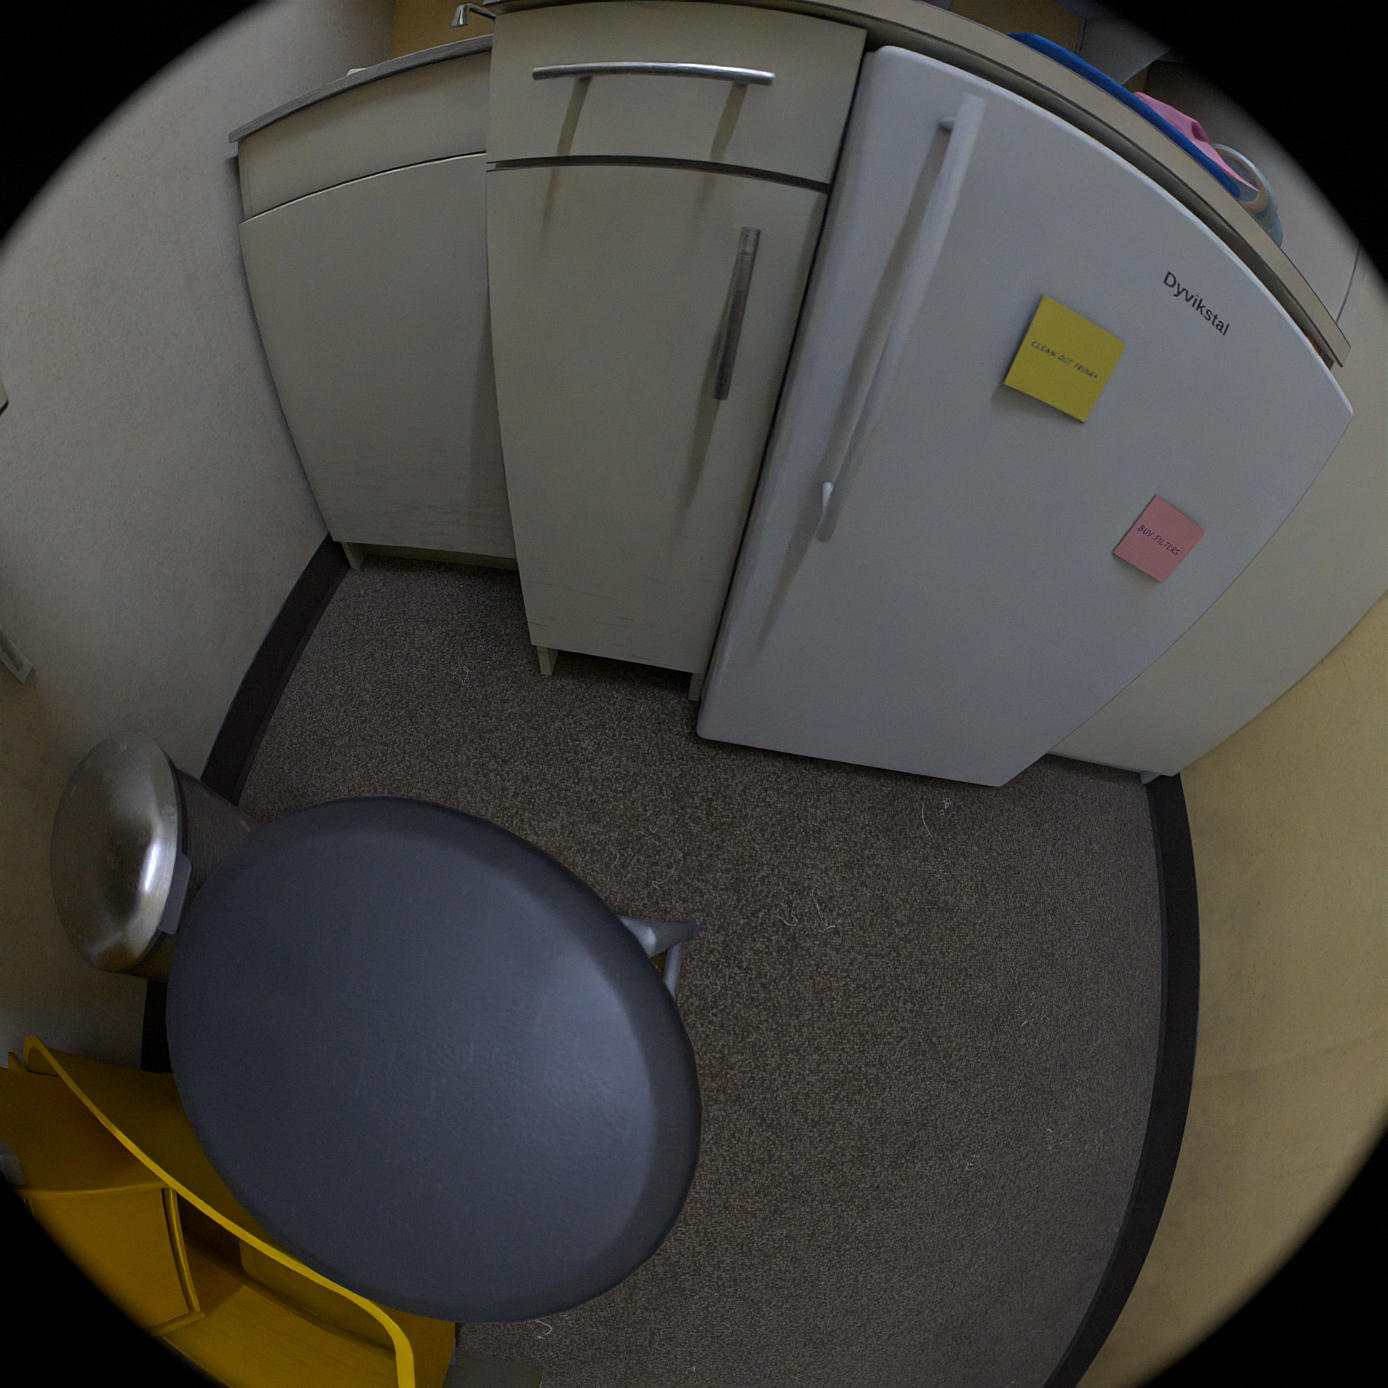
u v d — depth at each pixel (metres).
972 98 0.096
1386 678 0.244
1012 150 0.132
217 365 0.416
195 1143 0.233
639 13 0.109
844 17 0.094
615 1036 0.225
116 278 0.169
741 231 0.246
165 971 0.300
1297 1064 0.235
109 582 0.357
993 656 0.524
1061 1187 0.469
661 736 0.819
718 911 0.702
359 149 0.264
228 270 0.337
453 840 0.264
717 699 0.679
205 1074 0.165
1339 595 0.304
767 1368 0.314
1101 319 0.207
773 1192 0.506
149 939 0.267
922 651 0.540
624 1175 0.189
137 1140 0.159
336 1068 0.192
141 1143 0.160
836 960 0.680
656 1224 0.178
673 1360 0.326
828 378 0.312
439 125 0.262
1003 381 0.277
